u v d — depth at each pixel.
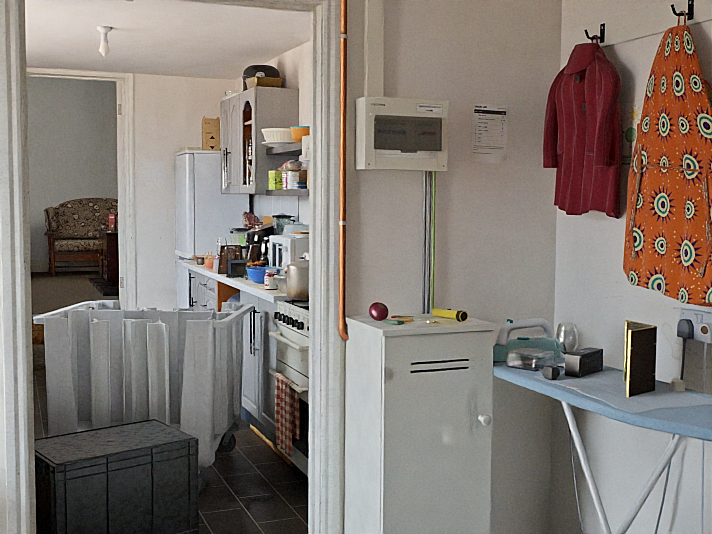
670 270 2.510
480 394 2.712
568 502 3.122
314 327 2.875
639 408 2.191
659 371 2.668
